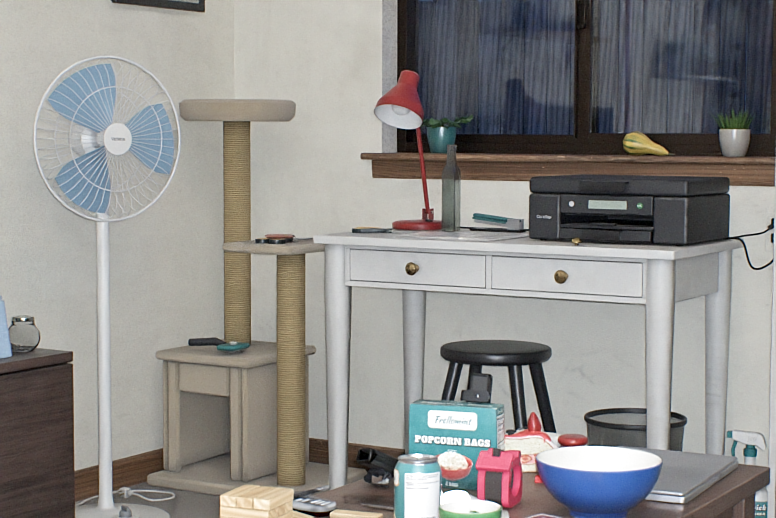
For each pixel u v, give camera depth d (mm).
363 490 2583
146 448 4664
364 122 4716
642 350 4314
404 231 4276
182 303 4777
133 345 4593
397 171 4654
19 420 3580
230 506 2208
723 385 4126
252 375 4481
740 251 4156
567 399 4438
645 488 2362
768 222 4107
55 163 4283
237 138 4647
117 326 4529
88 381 4435
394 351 4716
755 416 4165
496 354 4090
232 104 4449
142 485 4602
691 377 4248
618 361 4352
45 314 4277
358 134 4729
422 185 4630
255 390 4496
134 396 4607
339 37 4741
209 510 4301
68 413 3717
